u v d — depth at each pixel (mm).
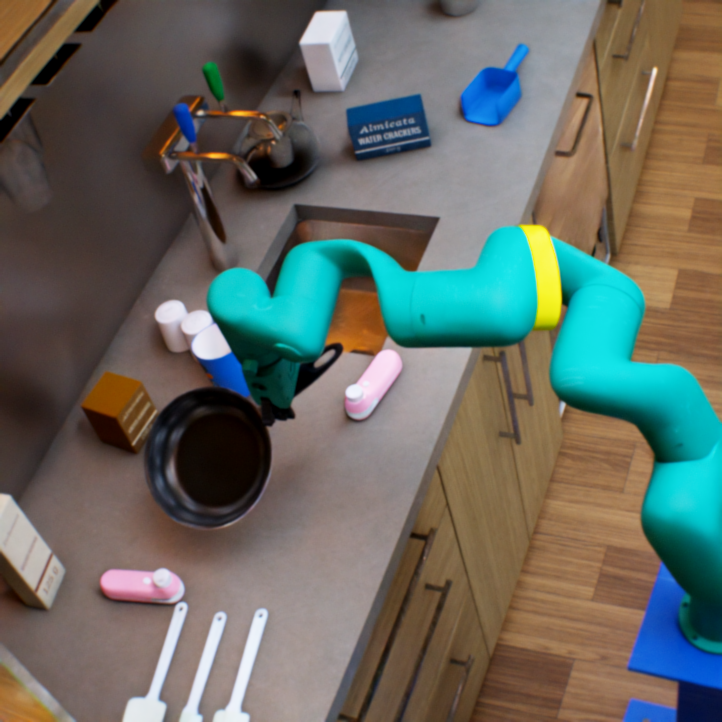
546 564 2711
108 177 2076
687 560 1291
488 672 2561
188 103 2015
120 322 2175
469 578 2205
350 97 2494
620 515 2752
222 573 1772
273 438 1925
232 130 2458
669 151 3547
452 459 2006
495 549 2350
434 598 2020
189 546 1818
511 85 2317
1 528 1662
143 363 2102
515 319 1237
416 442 1858
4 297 1855
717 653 1545
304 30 2694
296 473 1868
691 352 3022
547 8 2572
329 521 1794
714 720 1738
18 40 1374
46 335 1972
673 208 3381
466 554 2163
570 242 2623
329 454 1879
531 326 1260
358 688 1735
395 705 1908
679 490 1261
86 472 1962
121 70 2062
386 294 1308
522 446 2436
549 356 2552
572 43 2464
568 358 1235
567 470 2871
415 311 1285
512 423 2208
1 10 1498
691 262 3228
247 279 1407
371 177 2303
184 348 2095
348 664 1628
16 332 1895
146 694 1657
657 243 3303
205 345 1978
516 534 2493
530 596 2665
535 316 1261
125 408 1908
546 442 2632
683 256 3249
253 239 2257
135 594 1746
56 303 1986
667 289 3182
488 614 2374
